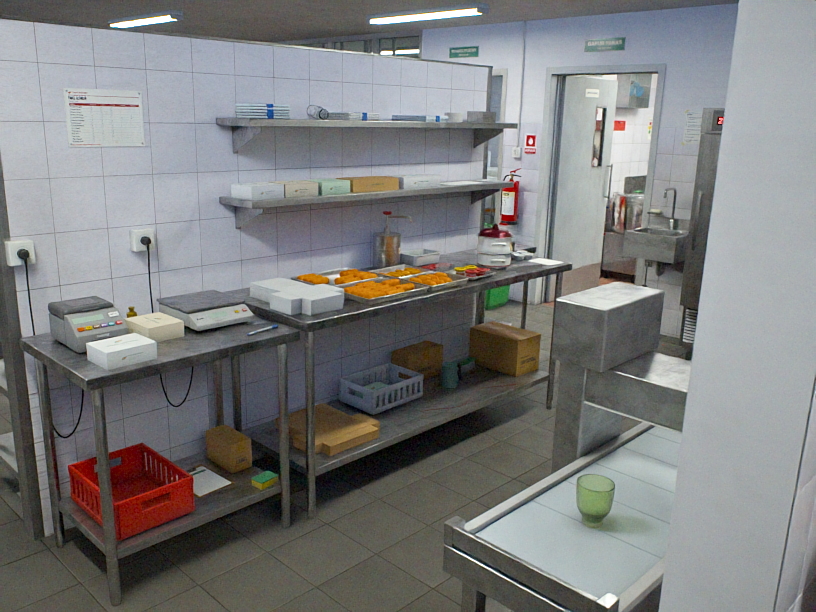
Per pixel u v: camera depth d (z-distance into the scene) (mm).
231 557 2817
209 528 3011
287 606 2546
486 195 4305
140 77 2828
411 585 2677
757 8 843
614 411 1798
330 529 3024
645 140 8285
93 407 2329
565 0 5182
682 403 1672
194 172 3070
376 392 3594
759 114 861
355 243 3800
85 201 2772
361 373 3848
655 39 5557
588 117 6706
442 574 2745
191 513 2742
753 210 883
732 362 932
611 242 7822
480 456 3708
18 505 3146
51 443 2733
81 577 2675
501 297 6603
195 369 3263
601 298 1823
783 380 892
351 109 3604
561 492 1744
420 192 3706
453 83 4087
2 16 2452
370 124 3378
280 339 2759
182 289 3138
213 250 3208
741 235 898
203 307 2812
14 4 6094
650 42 5588
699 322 954
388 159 3848
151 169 2933
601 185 7135
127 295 2966
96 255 2843
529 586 1398
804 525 967
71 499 2819
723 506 973
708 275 935
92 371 2323
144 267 2995
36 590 2597
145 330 2609
